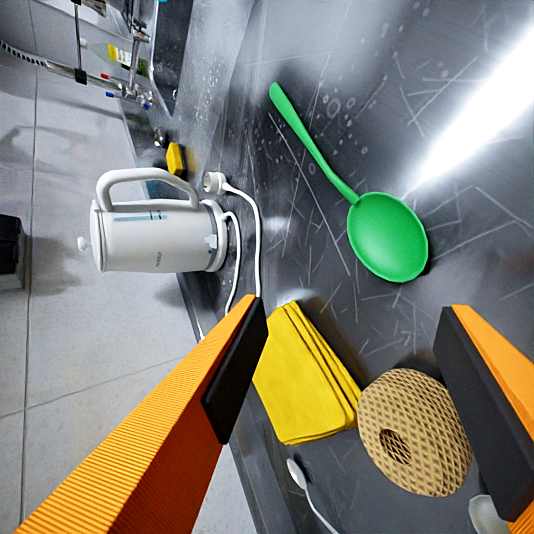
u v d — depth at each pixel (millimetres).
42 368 394
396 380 194
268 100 354
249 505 400
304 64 295
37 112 772
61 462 341
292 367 297
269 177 366
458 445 157
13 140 657
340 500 305
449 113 186
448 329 51
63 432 360
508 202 164
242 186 428
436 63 190
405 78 208
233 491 408
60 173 661
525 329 163
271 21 335
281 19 320
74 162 711
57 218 573
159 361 481
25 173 610
